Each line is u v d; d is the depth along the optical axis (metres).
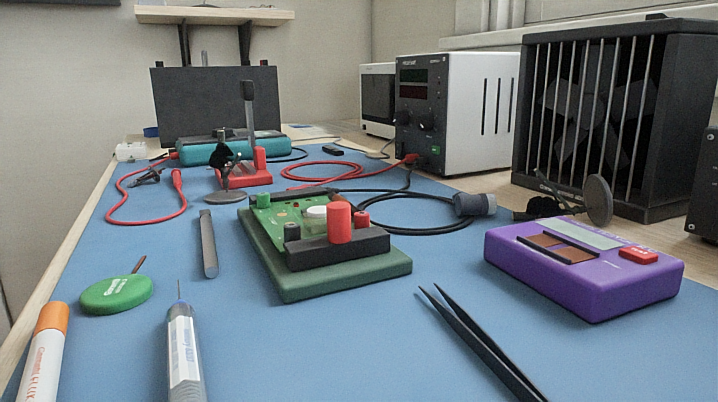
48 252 1.053
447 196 0.450
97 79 1.009
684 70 0.331
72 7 0.954
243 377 0.187
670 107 0.335
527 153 0.493
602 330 0.215
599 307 0.215
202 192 0.482
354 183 0.510
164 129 0.779
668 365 0.188
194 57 1.088
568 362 0.192
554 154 0.502
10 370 0.196
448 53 0.479
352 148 0.730
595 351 0.199
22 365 0.196
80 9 0.961
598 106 0.402
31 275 1.049
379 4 1.206
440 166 0.520
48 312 0.215
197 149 0.610
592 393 0.173
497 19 0.801
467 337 0.206
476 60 0.496
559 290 0.235
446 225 0.356
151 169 0.526
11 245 1.016
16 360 0.203
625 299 0.222
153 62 1.051
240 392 0.178
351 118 1.318
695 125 0.357
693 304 0.236
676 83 0.331
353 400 0.172
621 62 0.414
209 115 0.807
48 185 1.019
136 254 0.318
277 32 1.160
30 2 0.913
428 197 0.439
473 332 0.213
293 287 0.243
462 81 0.495
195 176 0.559
